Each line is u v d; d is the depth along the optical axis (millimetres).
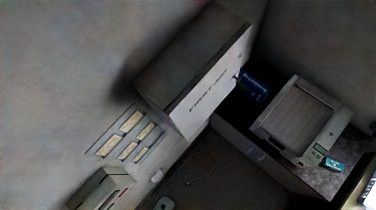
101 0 372
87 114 543
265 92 1309
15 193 522
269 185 1975
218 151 2123
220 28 621
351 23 889
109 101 581
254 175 2016
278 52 1350
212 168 2078
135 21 466
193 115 764
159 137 1129
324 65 1167
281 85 1519
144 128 876
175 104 563
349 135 1364
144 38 526
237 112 1493
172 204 1892
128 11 433
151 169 1471
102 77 498
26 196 564
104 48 447
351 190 1260
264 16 1197
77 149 609
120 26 442
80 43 394
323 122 1204
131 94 646
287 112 1244
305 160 1150
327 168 1308
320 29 1013
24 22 302
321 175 1310
